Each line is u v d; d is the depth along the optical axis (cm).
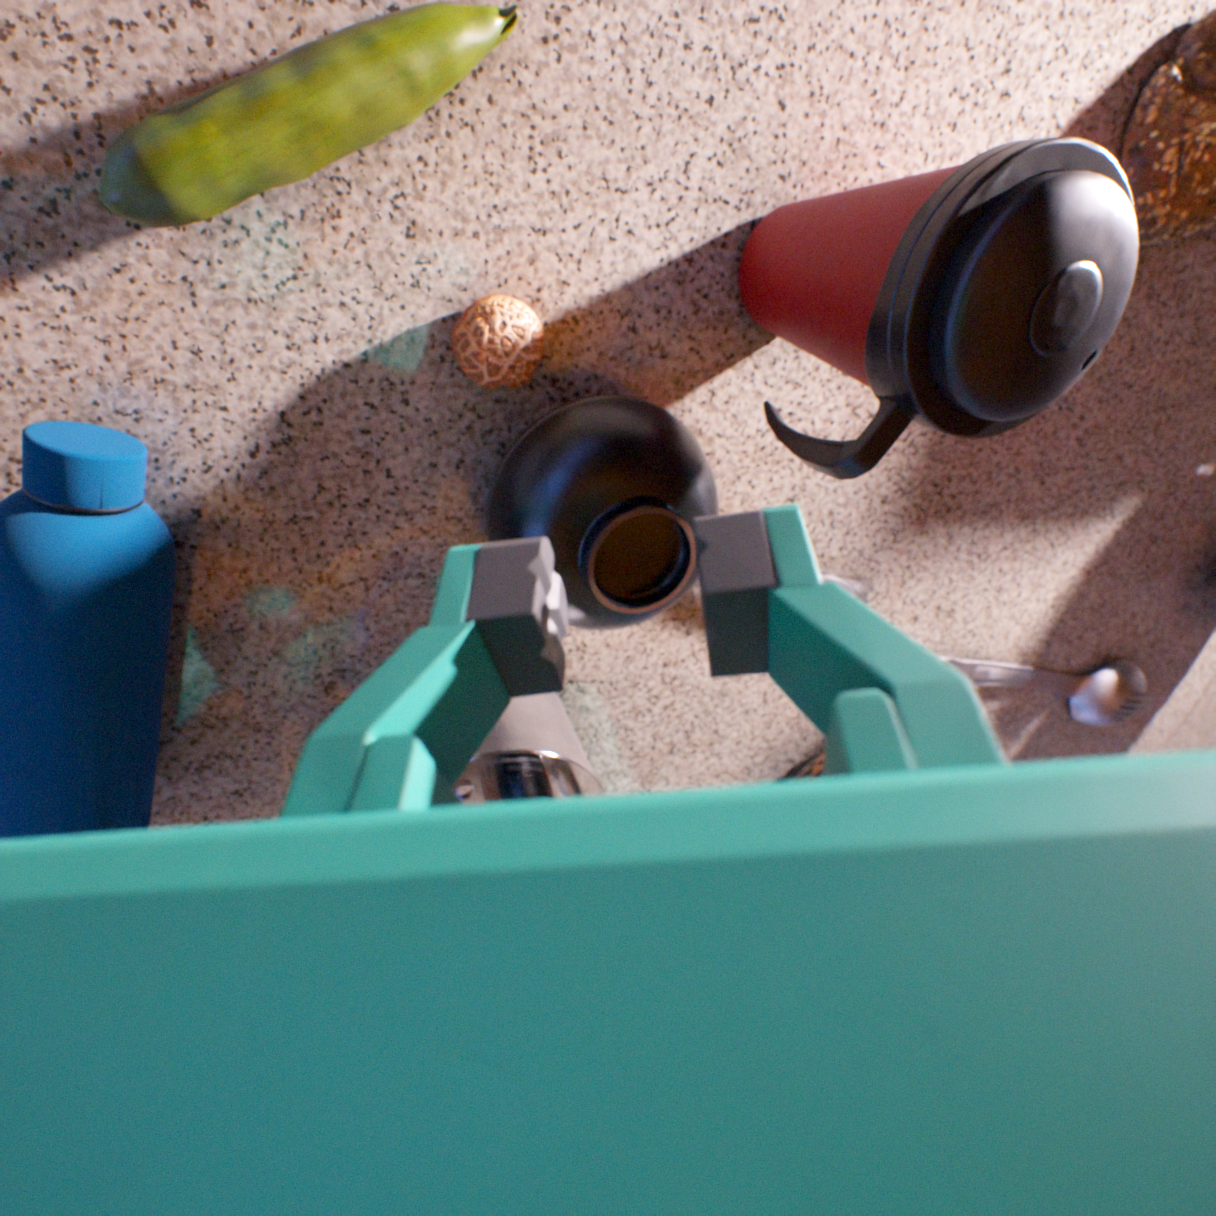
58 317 28.1
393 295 31.7
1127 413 51.5
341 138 25.9
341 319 31.5
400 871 5.6
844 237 27.2
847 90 33.7
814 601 7.9
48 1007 5.3
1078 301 22.8
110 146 23.6
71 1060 5.0
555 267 33.4
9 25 23.7
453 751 9.1
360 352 32.4
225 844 6.1
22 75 24.4
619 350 36.4
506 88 29.2
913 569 52.3
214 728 39.7
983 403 24.5
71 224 26.8
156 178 23.9
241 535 34.8
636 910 5.0
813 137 34.3
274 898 5.6
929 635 56.9
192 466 32.5
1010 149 22.0
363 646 40.2
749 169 34.0
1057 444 50.7
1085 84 37.6
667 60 30.6
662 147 32.3
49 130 25.3
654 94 31.1
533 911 5.2
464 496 37.7
